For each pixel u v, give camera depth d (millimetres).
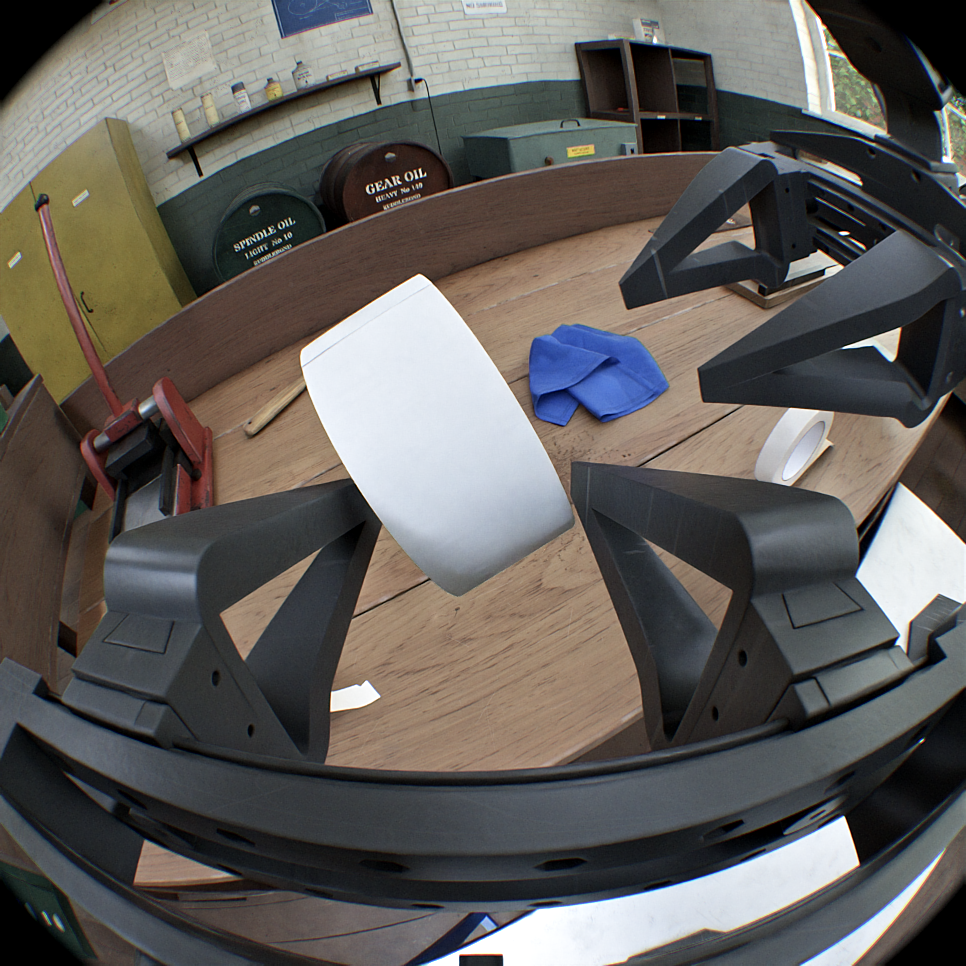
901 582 439
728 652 51
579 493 116
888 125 61
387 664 334
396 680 325
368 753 290
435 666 328
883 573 458
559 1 1485
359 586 103
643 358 490
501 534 101
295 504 75
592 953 269
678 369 490
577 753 283
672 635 79
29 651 299
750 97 1695
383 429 89
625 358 503
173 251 1737
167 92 1111
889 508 514
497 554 106
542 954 278
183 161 1472
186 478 482
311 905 764
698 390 463
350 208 1535
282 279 615
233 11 903
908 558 456
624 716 279
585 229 787
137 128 1165
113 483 473
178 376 622
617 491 89
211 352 630
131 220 1267
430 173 1567
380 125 1852
